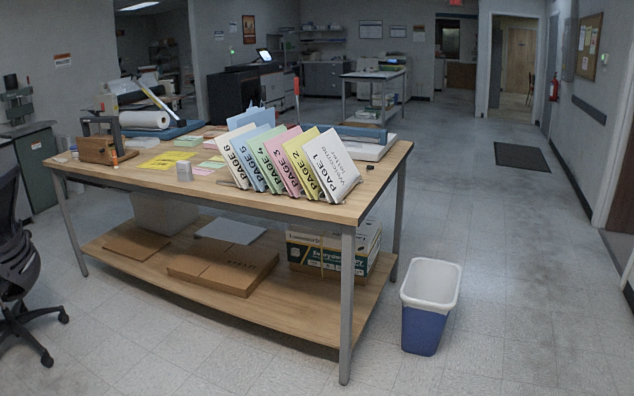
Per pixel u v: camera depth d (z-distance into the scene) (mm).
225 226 2619
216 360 1781
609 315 1758
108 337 1897
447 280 1860
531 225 2871
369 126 5181
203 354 1818
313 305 1842
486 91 6574
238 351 1842
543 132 5725
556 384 1416
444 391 1517
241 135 1441
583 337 1649
